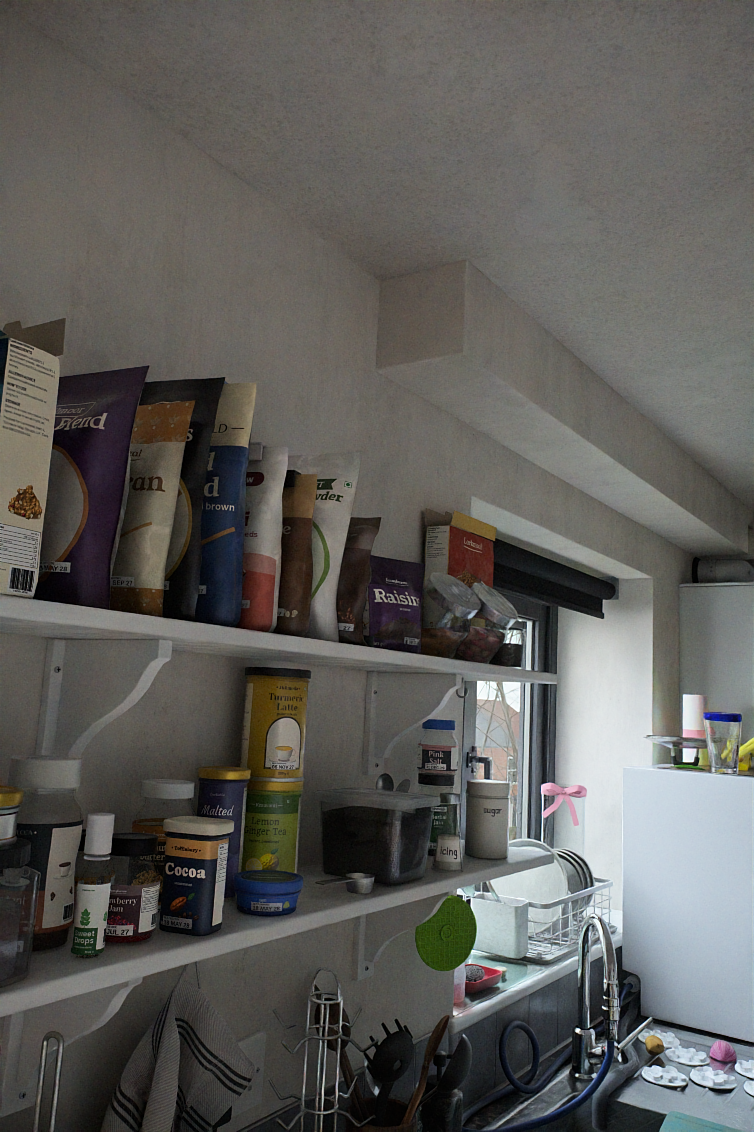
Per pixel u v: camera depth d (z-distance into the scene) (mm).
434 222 1404
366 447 1551
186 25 1026
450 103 1131
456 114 1151
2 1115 940
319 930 1391
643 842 2348
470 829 1534
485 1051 1785
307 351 1427
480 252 1488
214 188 1271
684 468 2518
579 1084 1859
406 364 1549
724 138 1174
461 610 1390
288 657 1199
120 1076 1077
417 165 1261
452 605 1386
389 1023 1534
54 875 860
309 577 1115
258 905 1034
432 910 1407
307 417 1420
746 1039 2156
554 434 1891
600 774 2799
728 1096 1858
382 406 1597
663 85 1083
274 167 1283
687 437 2398
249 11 1001
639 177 1264
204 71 1098
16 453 770
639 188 1290
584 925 1907
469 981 1832
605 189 1296
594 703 2843
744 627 2889
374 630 1322
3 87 1005
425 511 1702
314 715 1403
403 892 1221
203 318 1241
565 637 2928
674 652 2949
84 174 1089
